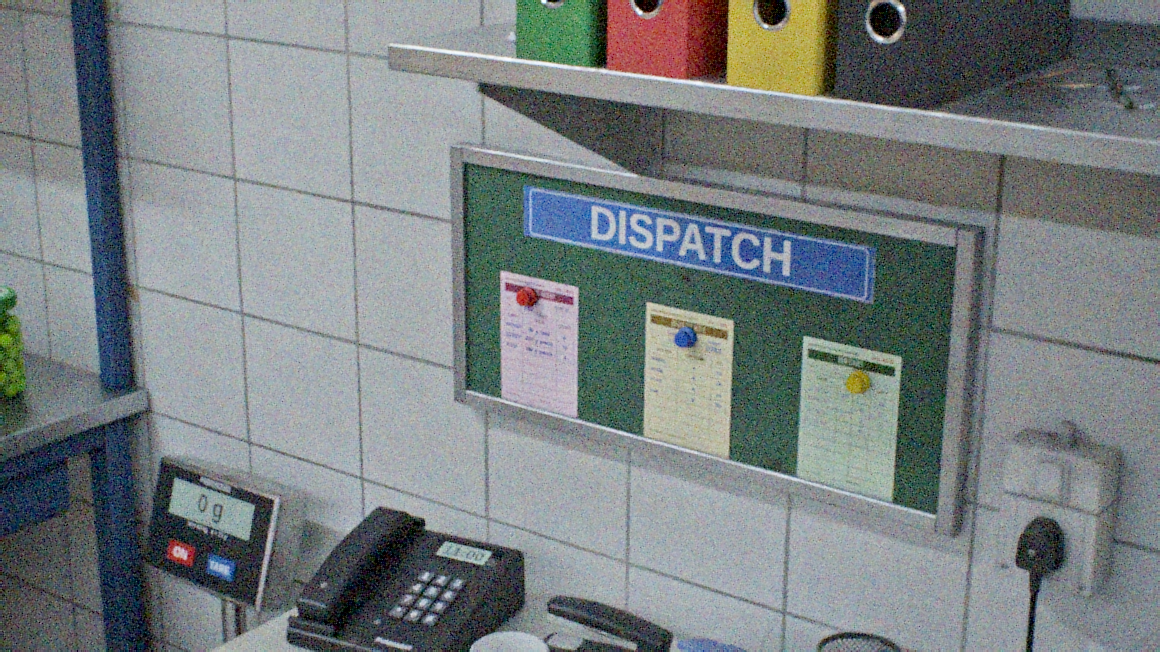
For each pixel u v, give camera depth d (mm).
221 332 2291
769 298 1754
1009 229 1601
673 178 1794
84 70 2270
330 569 1937
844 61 1321
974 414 1667
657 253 1822
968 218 1622
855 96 1323
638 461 1926
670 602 1947
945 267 1630
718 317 1796
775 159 1730
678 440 1864
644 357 1866
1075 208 1559
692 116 1776
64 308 2481
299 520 2196
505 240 1942
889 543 1759
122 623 2477
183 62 2209
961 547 1711
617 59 1444
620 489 1951
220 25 2153
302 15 2066
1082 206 1554
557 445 1991
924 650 1764
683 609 1939
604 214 1851
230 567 2194
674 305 1826
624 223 1838
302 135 2114
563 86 1483
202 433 2364
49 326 2512
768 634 1877
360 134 2057
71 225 2425
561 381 1941
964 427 1661
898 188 1658
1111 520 1596
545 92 1656
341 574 1928
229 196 2218
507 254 1945
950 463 1670
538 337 1946
